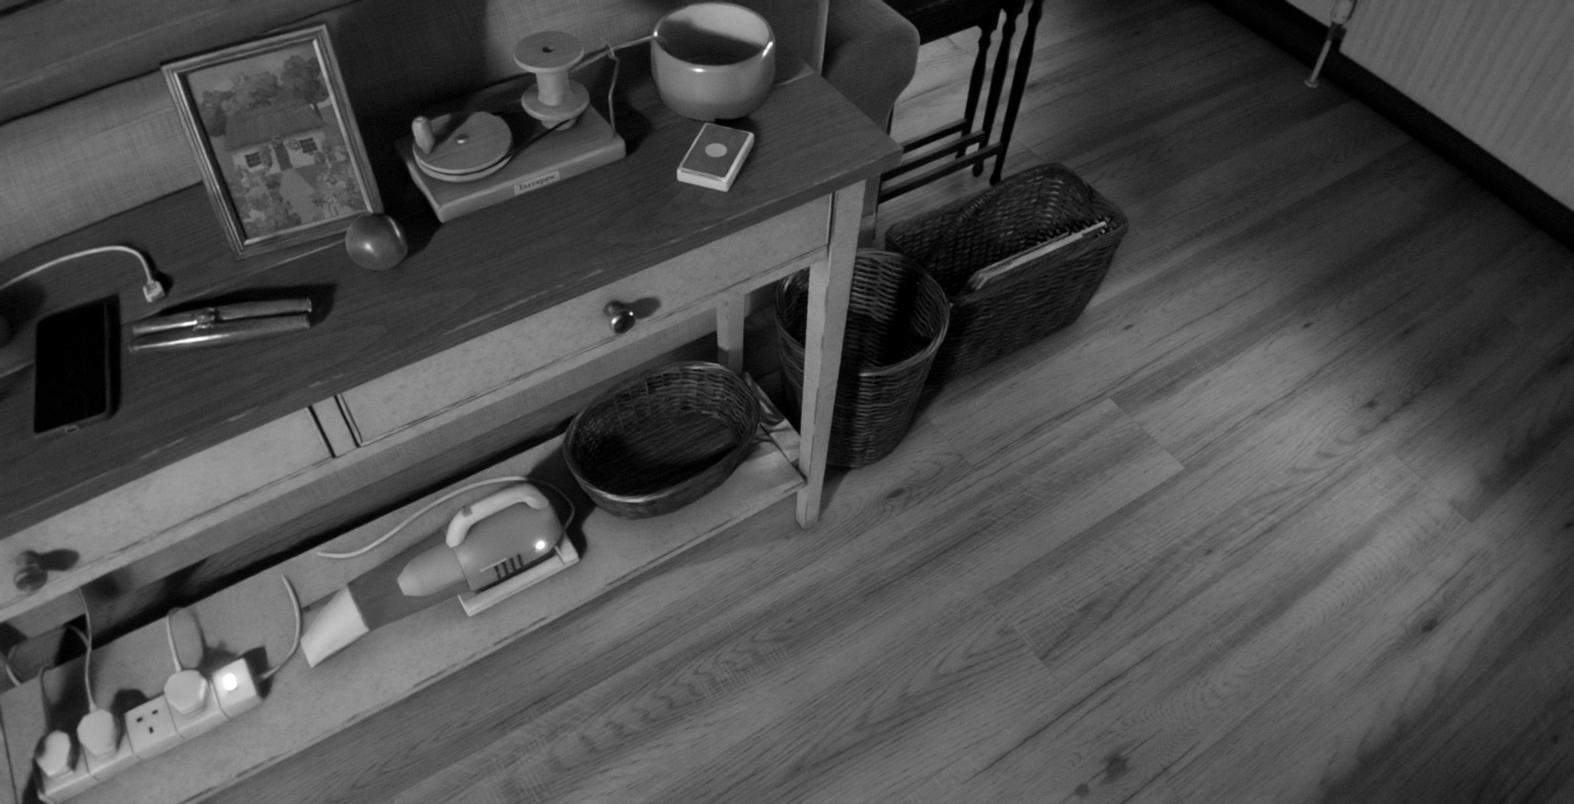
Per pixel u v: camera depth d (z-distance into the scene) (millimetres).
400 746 1508
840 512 1782
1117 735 1537
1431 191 2390
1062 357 2023
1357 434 1912
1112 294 2138
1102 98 2586
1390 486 1836
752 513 1600
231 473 971
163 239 1040
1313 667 1608
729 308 1641
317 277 1007
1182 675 1600
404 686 1398
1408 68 2384
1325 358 2034
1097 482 1833
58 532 898
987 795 1478
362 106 1182
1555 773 1485
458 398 1073
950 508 1792
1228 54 2735
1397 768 1497
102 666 1398
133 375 923
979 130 2280
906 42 1646
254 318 944
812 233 1213
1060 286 1910
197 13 1136
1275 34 2760
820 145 1156
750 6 1389
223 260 1021
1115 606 1676
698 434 1673
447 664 1420
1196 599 1686
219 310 946
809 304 1367
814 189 1117
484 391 1086
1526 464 1870
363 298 990
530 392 1694
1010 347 1997
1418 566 1727
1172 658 1618
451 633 1450
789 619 1651
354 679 1403
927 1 1821
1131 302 2124
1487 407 1960
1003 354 2003
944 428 1905
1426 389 1987
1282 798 1473
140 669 1399
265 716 1364
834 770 1498
